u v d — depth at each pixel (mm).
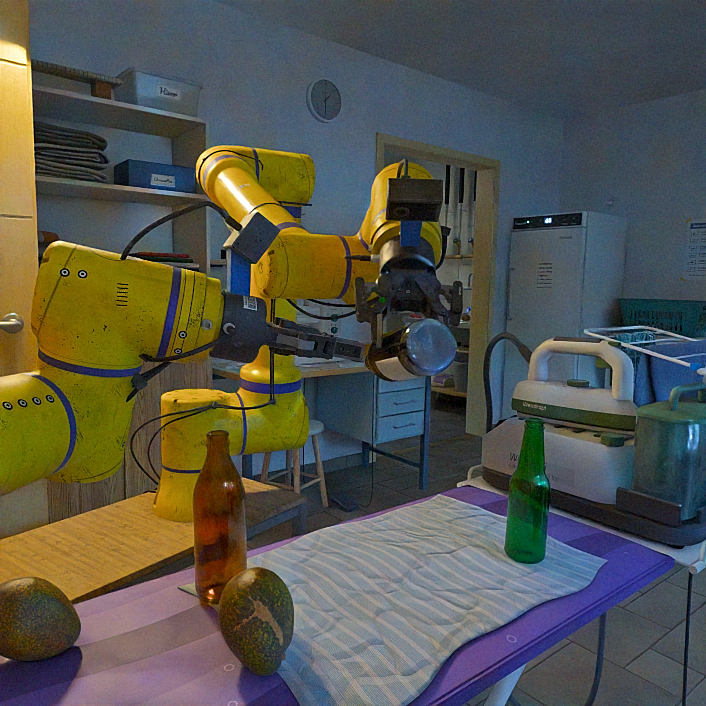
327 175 3470
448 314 719
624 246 4456
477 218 4545
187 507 1388
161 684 554
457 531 909
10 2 1476
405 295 736
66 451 542
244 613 560
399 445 4336
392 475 3661
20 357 1570
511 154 4514
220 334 617
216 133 3016
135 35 2722
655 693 1738
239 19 3030
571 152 4853
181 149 2768
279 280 856
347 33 3284
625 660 1890
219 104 3010
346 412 3287
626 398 1023
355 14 3049
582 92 4194
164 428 1407
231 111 3054
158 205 2842
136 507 1468
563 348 1106
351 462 3803
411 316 5690
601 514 962
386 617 671
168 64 2829
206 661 589
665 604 2230
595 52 3475
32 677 560
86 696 536
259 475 3377
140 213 2793
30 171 1542
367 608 689
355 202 3621
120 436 621
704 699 1717
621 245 4426
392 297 736
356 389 3207
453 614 680
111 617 662
